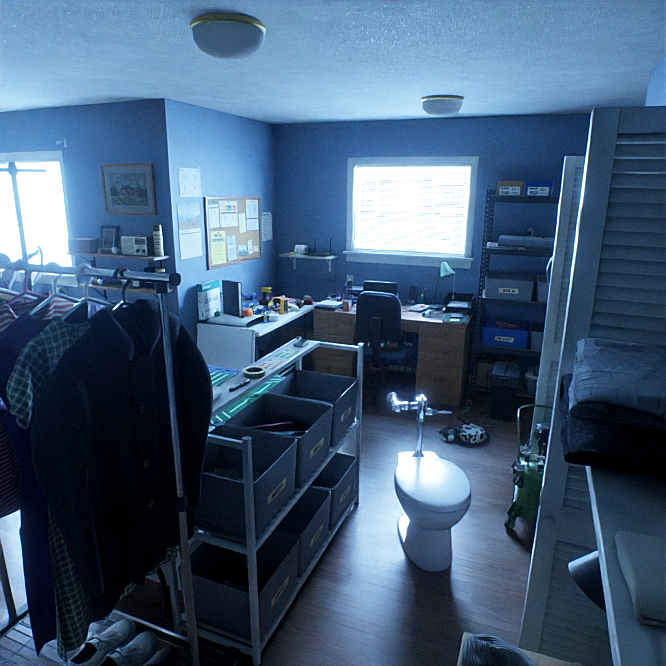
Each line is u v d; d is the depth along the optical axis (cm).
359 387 287.6
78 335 146.9
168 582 228.7
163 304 135.0
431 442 386.0
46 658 202.8
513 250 420.5
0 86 317.9
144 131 377.1
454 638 215.3
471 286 482.2
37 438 126.2
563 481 135.7
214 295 434.4
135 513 150.8
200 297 419.6
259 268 517.7
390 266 506.3
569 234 273.1
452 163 461.0
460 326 427.5
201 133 407.5
